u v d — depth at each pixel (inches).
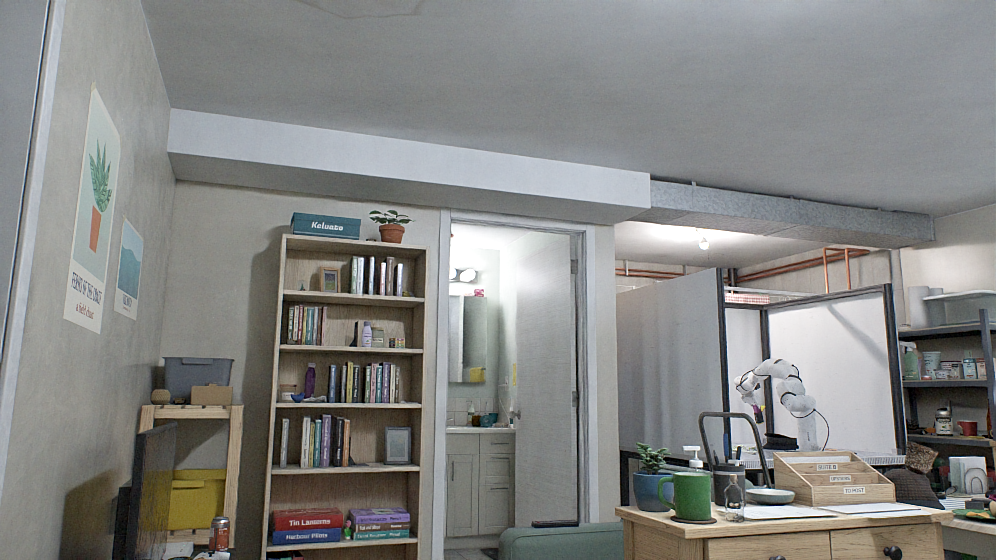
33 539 56.59
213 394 107.70
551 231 155.27
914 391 181.70
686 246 216.36
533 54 96.28
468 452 191.03
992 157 134.74
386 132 125.42
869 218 168.33
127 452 97.67
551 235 184.55
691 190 151.44
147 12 86.75
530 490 170.23
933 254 180.03
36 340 53.73
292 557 116.61
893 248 185.02
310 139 122.82
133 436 101.76
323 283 129.49
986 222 167.38
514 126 121.97
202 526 105.08
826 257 211.87
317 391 130.36
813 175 146.72
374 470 122.07
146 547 69.92
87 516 75.54
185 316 125.69
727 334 197.94
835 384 177.52
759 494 67.81
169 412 104.68
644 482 63.73
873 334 167.97
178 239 127.37
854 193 159.12
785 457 73.47
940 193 158.39
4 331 46.79
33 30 50.14
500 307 219.59
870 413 166.71
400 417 134.88
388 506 131.42
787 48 93.86
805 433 150.30
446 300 142.55
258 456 126.11
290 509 124.47
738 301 205.87
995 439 148.86
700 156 136.00
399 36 91.86
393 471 132.78
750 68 99.64
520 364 181.74
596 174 141.95
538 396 169.85
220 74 103.37
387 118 119.08
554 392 161.75
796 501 69.62
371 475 131.27
